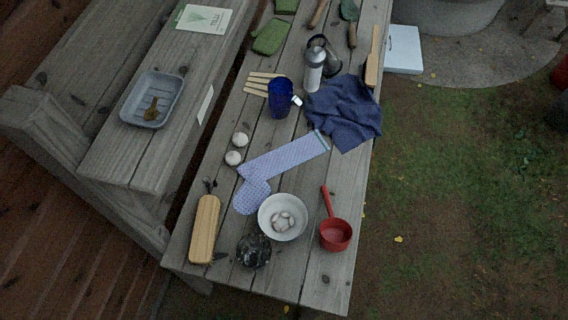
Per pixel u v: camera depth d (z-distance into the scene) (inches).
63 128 19.22
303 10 57.68
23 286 30.54
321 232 38.71
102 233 40.99
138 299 55.34
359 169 43.32
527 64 97.32
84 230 37.40
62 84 20.01
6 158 26.17
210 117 70.13
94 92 22.90
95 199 24.96
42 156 19.64
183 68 24.80
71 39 19.97
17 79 25.34
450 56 98.39
